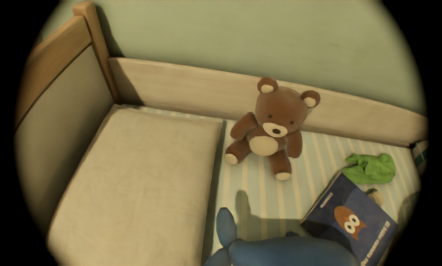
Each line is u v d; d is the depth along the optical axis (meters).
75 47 0.379
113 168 0.372
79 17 0.370
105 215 0.314
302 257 0.295
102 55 0.482
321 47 0.463
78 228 0.292
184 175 0.390
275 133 0.393
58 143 0.384
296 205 0.473
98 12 0.431
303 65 0.513
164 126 0.472
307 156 0.575
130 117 0.479
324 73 0.524
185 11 0.426
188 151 0.427
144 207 0.335
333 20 0.405
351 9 0.376
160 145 0.424
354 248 0.397
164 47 0.508
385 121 0.593
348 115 0.593
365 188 0.526
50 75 0.324
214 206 0.448
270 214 0.452
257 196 0.477
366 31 0.409
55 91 0.353
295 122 0.386
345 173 0.532
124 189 0.349
